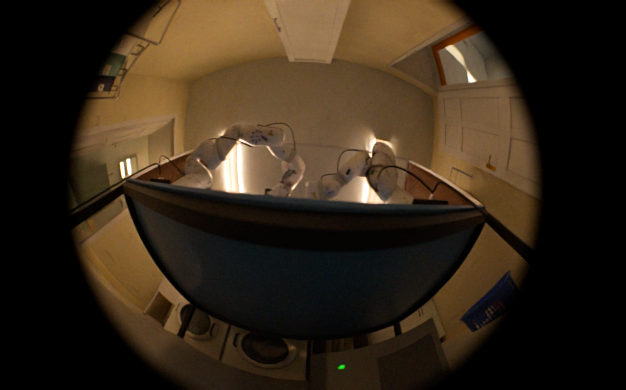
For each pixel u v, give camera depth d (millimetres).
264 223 201
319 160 1828
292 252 276
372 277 309
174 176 764
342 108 1582
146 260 750
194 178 475
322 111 1612
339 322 473
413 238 207
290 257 282
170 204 205
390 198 469
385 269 299
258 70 1399
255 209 231
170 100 1063
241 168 1899
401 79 1295
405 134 1618
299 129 1703
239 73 1399
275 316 447
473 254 528
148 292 513
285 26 451
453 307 423
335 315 420
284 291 339
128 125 424
